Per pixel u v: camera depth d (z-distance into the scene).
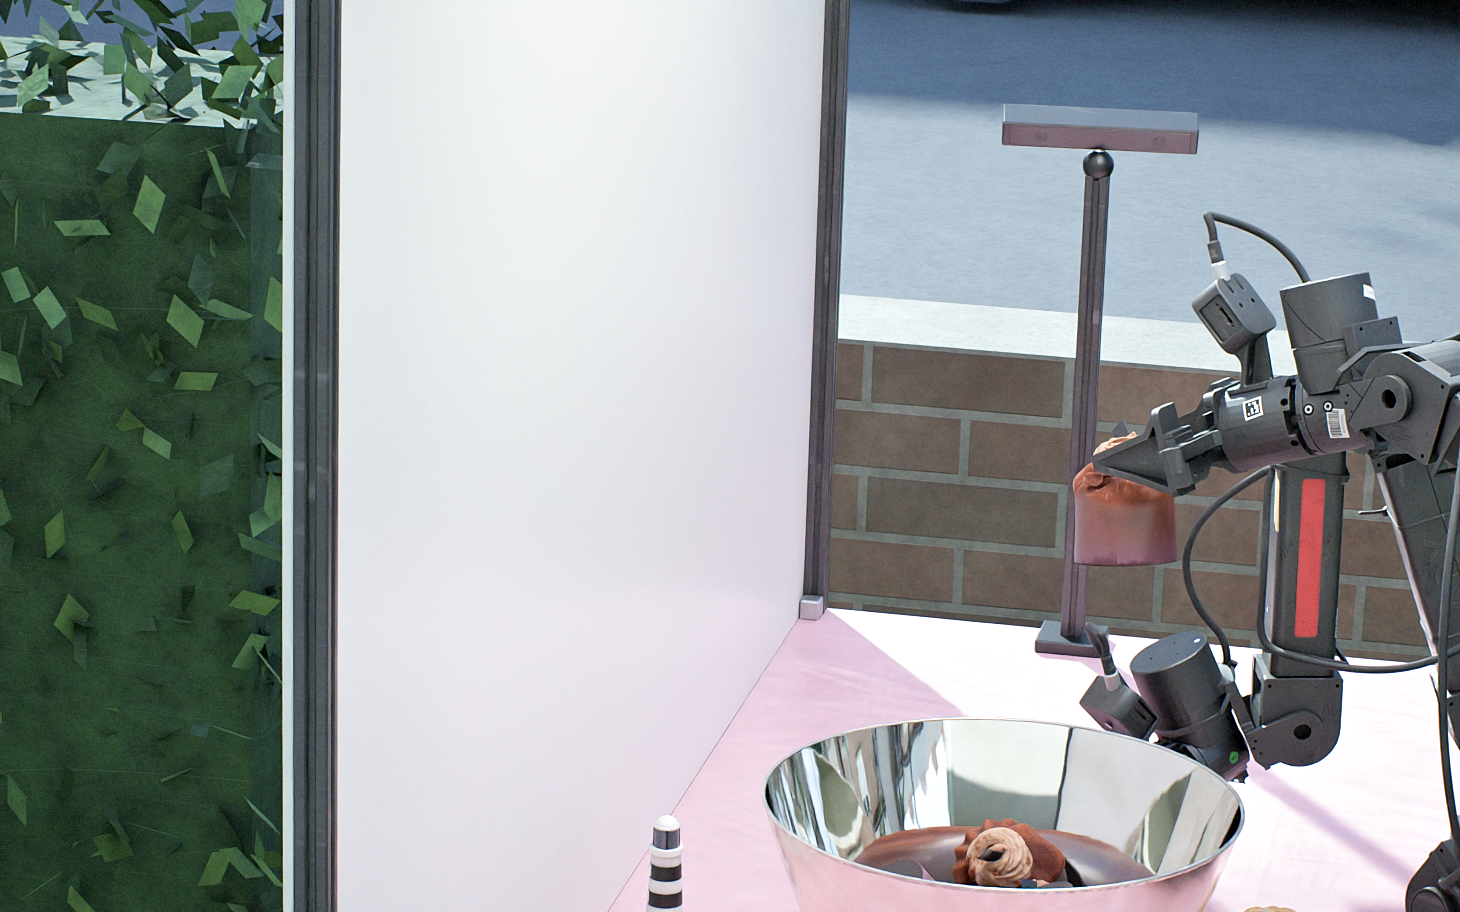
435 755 2.573
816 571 3.791
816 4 3.607
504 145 2.608
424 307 2.460
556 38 2.715
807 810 2.912
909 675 3.640
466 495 2.593
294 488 2.233
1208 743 3.088
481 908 2.721
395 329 2.403
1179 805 2.916
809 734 3.488
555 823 2.908
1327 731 3.087
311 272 2.203
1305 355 2.770
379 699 2.438
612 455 2.983
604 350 2.929
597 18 2.821
